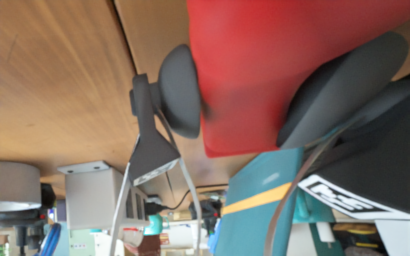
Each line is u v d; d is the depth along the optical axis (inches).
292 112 4.77
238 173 17.49
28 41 4.81
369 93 3.51
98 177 14.59
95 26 4.54
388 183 3.26
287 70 2.10
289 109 4.82
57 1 3.97
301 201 20.84
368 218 3.70
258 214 11.96
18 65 5.49
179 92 4.16
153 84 4.70
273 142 5.16
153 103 4.66
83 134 9.58
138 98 4.48
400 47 3.50
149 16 4.34
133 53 5.34
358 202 3.47
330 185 3.48
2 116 7.78
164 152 4.09
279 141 4.66
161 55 5.41
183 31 4.71
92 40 4.89
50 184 18.82
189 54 4.09
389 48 3.46
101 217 14.21
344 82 3.42
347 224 117.29
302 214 21.00
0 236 129.38
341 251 131.65
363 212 3.62
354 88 3.44
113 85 6.47
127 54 5.37
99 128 9.11
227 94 3.28
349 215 3.90
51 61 5.43
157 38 4.90
